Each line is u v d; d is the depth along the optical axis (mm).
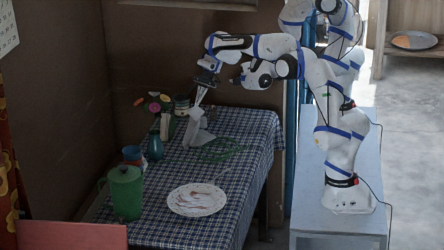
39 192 3280
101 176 3892
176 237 2897
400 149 4914
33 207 3238
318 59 3009
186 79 3882
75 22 3495
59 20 3328
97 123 3863
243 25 3672
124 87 3986
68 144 3532
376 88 5694
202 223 2975
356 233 2997
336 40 3479
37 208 3276
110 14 3801
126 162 3098
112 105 4052
